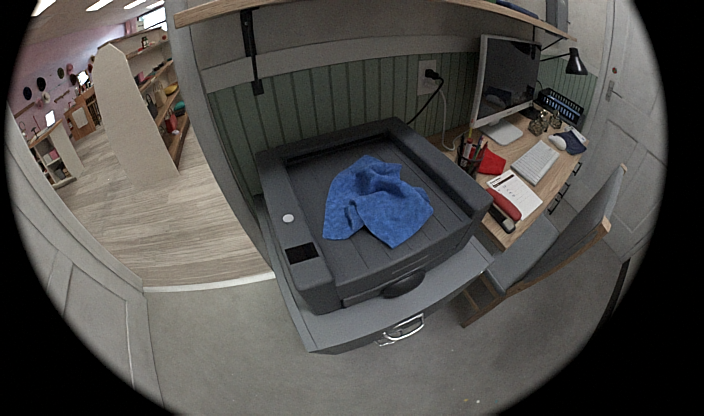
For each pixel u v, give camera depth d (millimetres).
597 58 676
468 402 294
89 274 439
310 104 603
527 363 348
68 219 475
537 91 1070
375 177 396
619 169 288
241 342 720
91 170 1933
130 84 1271
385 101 682
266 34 472
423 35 602
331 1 479
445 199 413
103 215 1323
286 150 530
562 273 715
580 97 927
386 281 359
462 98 803
